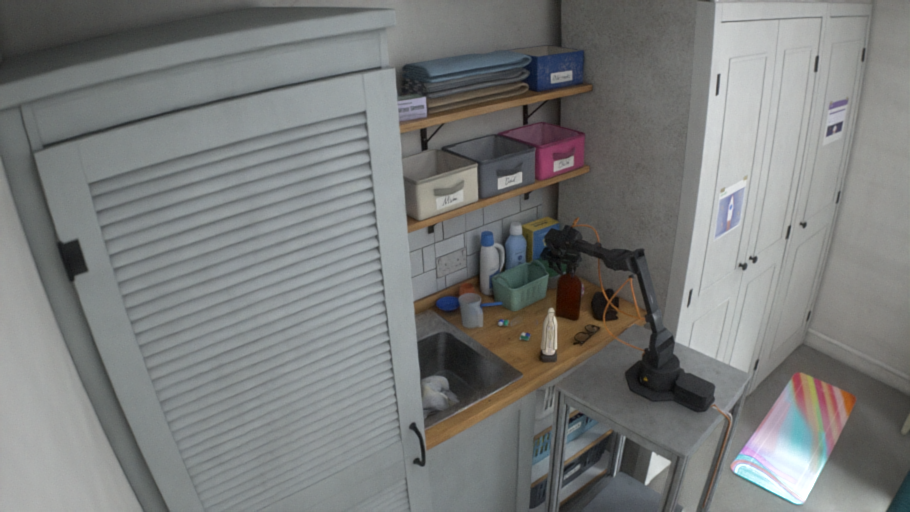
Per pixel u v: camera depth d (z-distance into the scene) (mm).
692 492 2538
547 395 2231
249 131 993
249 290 1104
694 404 1747
